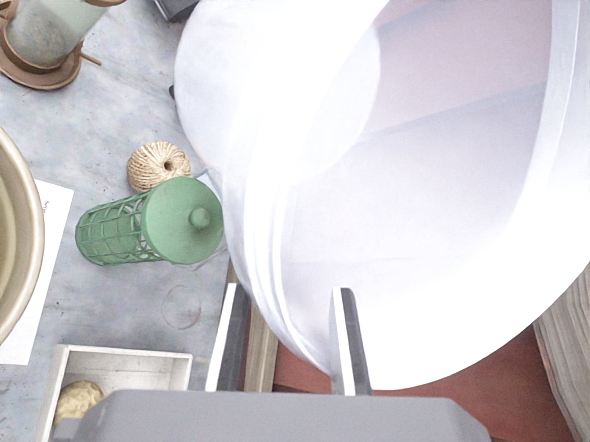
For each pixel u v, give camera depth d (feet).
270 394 0.394
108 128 1.961
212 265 2.267
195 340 2.158
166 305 2.071
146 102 2.099
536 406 1.245
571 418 1.036
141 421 0.368
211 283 2.252
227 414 0.377
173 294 2.101
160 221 1.360
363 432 0.370
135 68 2.077
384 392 1.591
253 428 0.368
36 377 1.677
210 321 2.227
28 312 1.678
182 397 0.387
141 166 1.875
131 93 2.051
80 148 1.869
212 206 1.494
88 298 1.834
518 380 1.294
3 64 1.684
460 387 1.407
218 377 0.449
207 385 0.441
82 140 1.878
